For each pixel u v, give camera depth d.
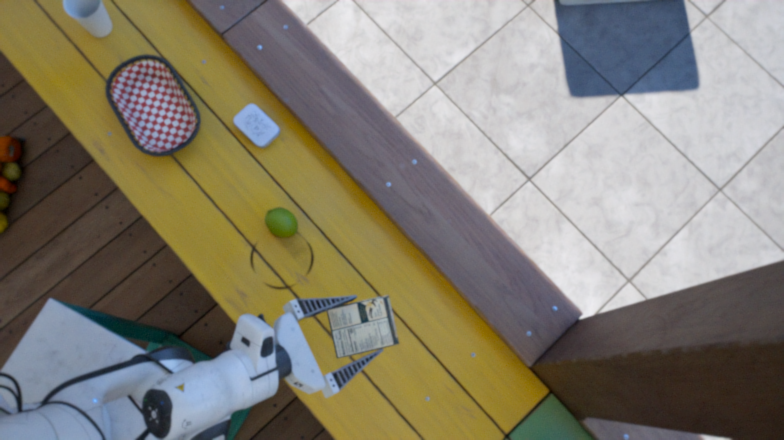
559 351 1.257
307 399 1.363
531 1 2.680
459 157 2.508
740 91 2.623
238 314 1.397
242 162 1.475
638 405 0.992
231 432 2.110
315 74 1.478
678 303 0.892
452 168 2.496
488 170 2.501
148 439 1.358
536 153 2.525
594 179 2.511
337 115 1.458
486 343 1.406
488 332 1.411
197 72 1.520
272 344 0.991
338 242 1.442
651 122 2.578
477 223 1.414
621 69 2.624
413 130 2.524
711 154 2.556
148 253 2.370
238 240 1.434
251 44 1.488
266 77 1.471
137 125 1.475
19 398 1.008
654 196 2.505
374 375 1.380
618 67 2.626
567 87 2.594
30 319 2.299
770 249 2.476
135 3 1.554
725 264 2.455
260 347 0.977
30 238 2.363
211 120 1.495
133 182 1.453
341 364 1.382
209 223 1.440
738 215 2.502
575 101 2.582
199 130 1.488
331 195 1.466
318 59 1.487
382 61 2.586
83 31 1.532
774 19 2.707
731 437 0.792
